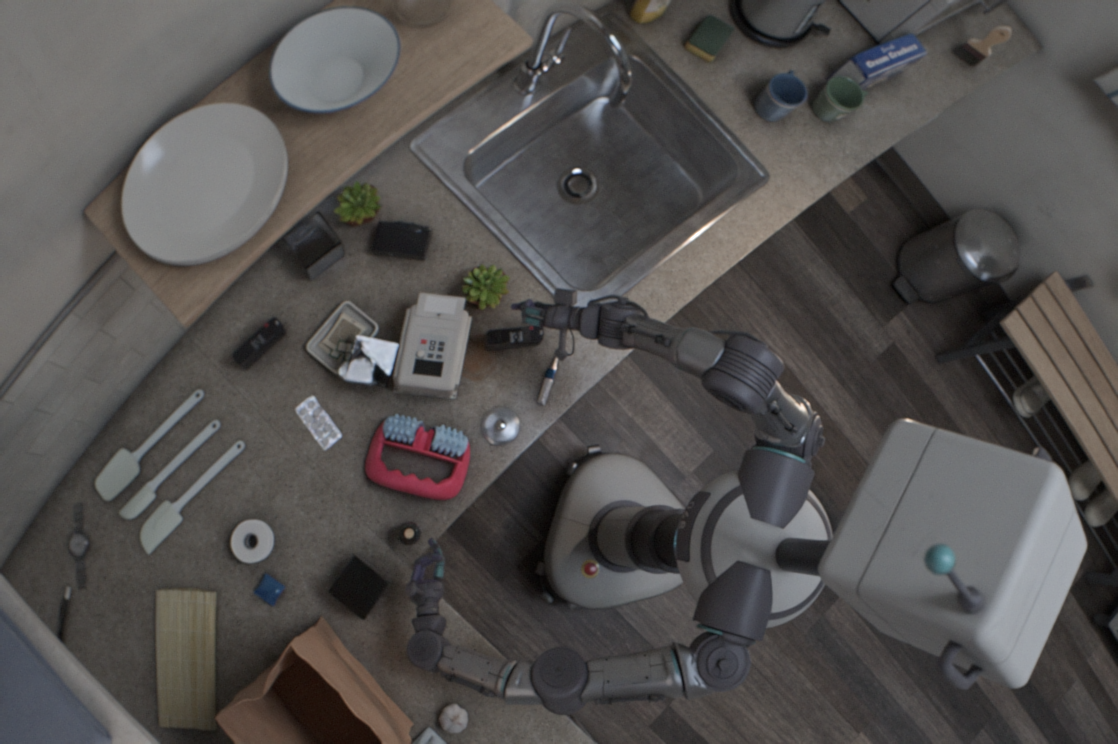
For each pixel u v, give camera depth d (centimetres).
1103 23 144.7
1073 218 211.1
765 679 267.4
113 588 116.5
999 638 69.6
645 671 126.2
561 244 151.0
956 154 221.6
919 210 255.8
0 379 69.8
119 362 98.3
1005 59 160.3
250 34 59.6
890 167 247.0
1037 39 162.5
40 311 68.0
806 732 276.4
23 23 31.2
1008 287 259.4
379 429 128.7
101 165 57.3
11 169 44.4
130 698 120.9
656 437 239.9
